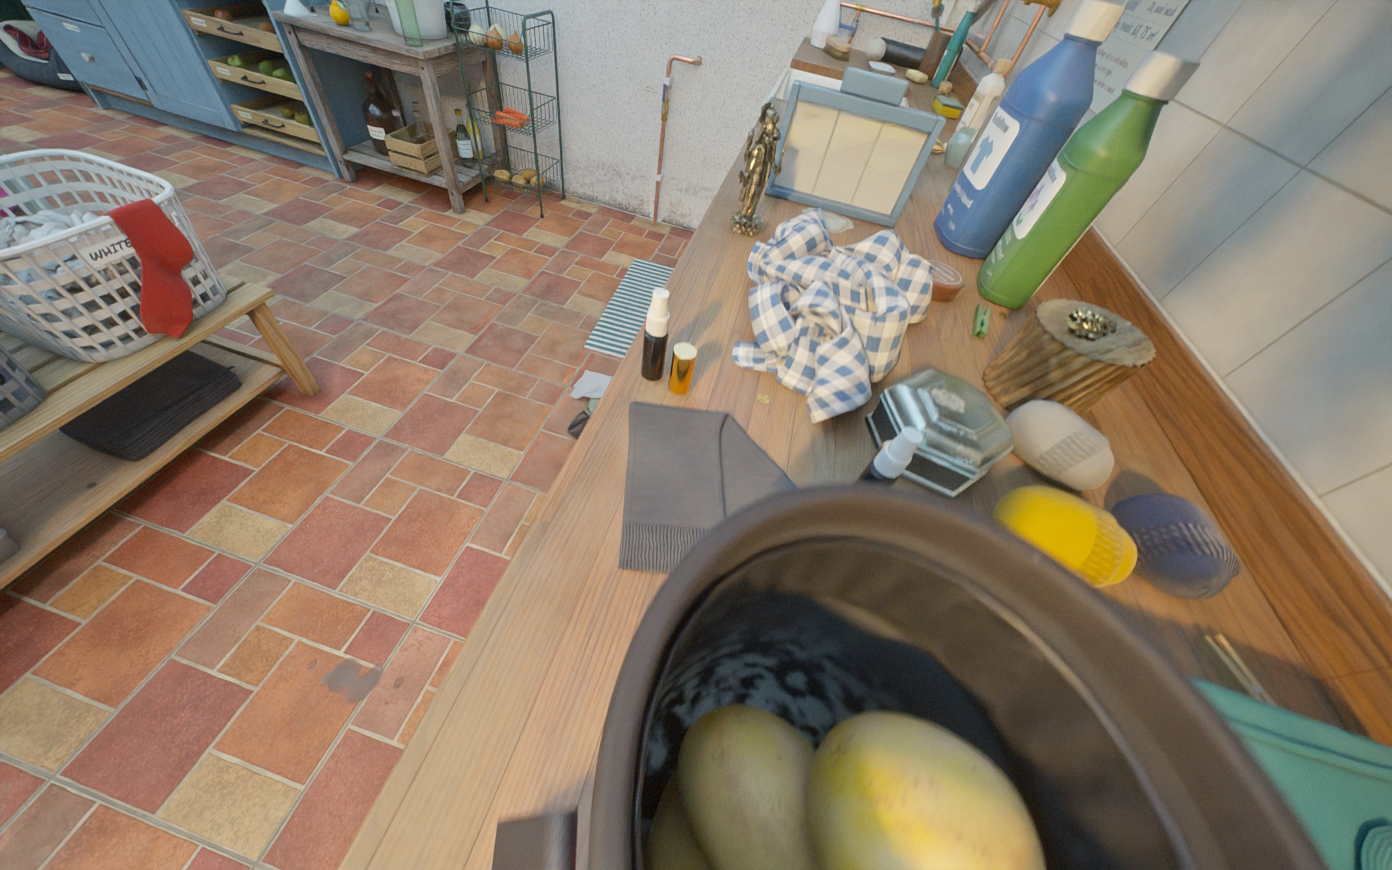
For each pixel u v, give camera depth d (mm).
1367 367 358
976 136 1116
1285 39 499
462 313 1858
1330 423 370
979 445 359
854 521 129
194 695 953
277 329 1308
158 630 1017
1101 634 111
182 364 1284
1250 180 491
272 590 1102
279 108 2433
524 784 229
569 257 2244
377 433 1431
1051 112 567
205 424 1247
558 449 1492
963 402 385
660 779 233
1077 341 421
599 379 1710
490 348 1751
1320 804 227
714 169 2350
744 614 183
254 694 970
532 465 1438
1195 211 545
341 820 866
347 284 1870
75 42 2250
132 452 1136
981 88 1066
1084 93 554
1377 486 334
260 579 1114
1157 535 345
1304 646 339
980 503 392
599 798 73
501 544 1258
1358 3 438
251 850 824
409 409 1509
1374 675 303
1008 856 103
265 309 1260
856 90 632
